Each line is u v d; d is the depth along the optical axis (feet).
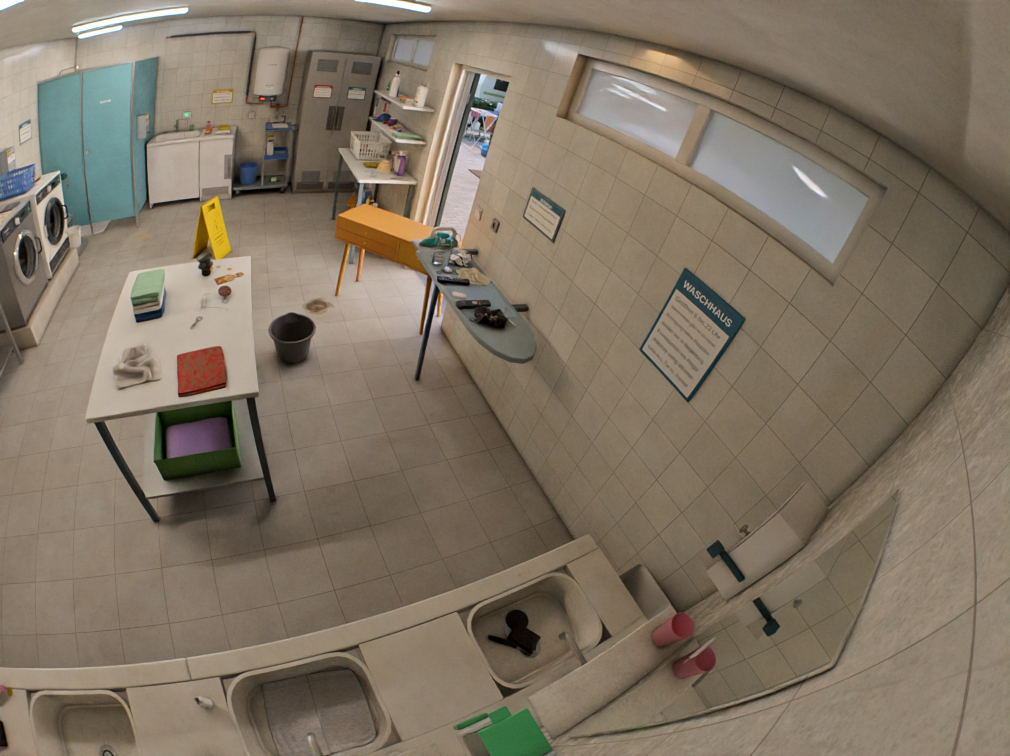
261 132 14.696
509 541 7.570
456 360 10.962
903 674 0.469
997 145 0.892
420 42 11.648
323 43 13.126
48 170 7.390
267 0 6.893
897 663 0.526
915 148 2.100
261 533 6.130
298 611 5.425
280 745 2.465
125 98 7.947
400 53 13.260
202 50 10.453
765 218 4.223
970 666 0.280
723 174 4.650
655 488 6.117
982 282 1.962
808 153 3.496
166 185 12.361
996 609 0.314
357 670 3.165
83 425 5.836
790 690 0.886
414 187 12.325
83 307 7.893
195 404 4.434
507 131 7.926
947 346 2.422
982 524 0.589
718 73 3.946
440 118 10.465
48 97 5.687
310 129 14.498
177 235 11.662
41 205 5.972
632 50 4.923
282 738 2.525
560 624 4.290
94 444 5.716
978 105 0.792
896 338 2.933
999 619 0.286
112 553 4.600
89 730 1.553
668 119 5.128
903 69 1.177
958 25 0.462
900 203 2.589
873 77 1.588
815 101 3.039
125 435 6.202
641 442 6.277
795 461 4.131
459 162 26.727
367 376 9.614
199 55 10.535
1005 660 0.197
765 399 4.436
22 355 5.945
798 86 2.978
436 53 10.091
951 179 1.943
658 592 5.762
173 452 5.574
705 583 5.363
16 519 3.771
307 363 9.321
